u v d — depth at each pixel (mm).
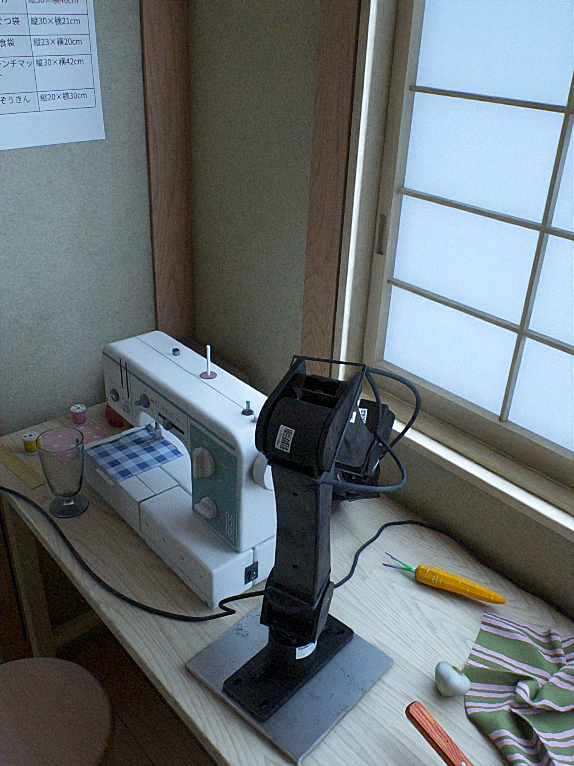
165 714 1643
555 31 888
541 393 1063
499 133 990
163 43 1315
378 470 1030
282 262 1326
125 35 1272
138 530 1132
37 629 1557
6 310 1326
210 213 1460
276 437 707
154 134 1378
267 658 905
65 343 1440
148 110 1349
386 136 1113
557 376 1033
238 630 966
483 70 980
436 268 1147
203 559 984
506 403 1099
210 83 1335
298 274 1301
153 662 925
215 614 984
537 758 821
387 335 1277
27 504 1204
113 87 1296
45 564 1631
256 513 978
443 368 1198
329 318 1257
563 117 913
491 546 1129
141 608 1008
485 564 1114
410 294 1206
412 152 1116
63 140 1271
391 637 980
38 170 1263
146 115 1357
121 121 1333
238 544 986
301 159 1206
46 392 1455
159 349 1119
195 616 999
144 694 1689
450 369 1186
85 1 1200
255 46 1211
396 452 1237
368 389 1290
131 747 1565
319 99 1121
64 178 1302
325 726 839
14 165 1231
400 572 1096
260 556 1025
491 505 1104
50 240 1331
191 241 1540
